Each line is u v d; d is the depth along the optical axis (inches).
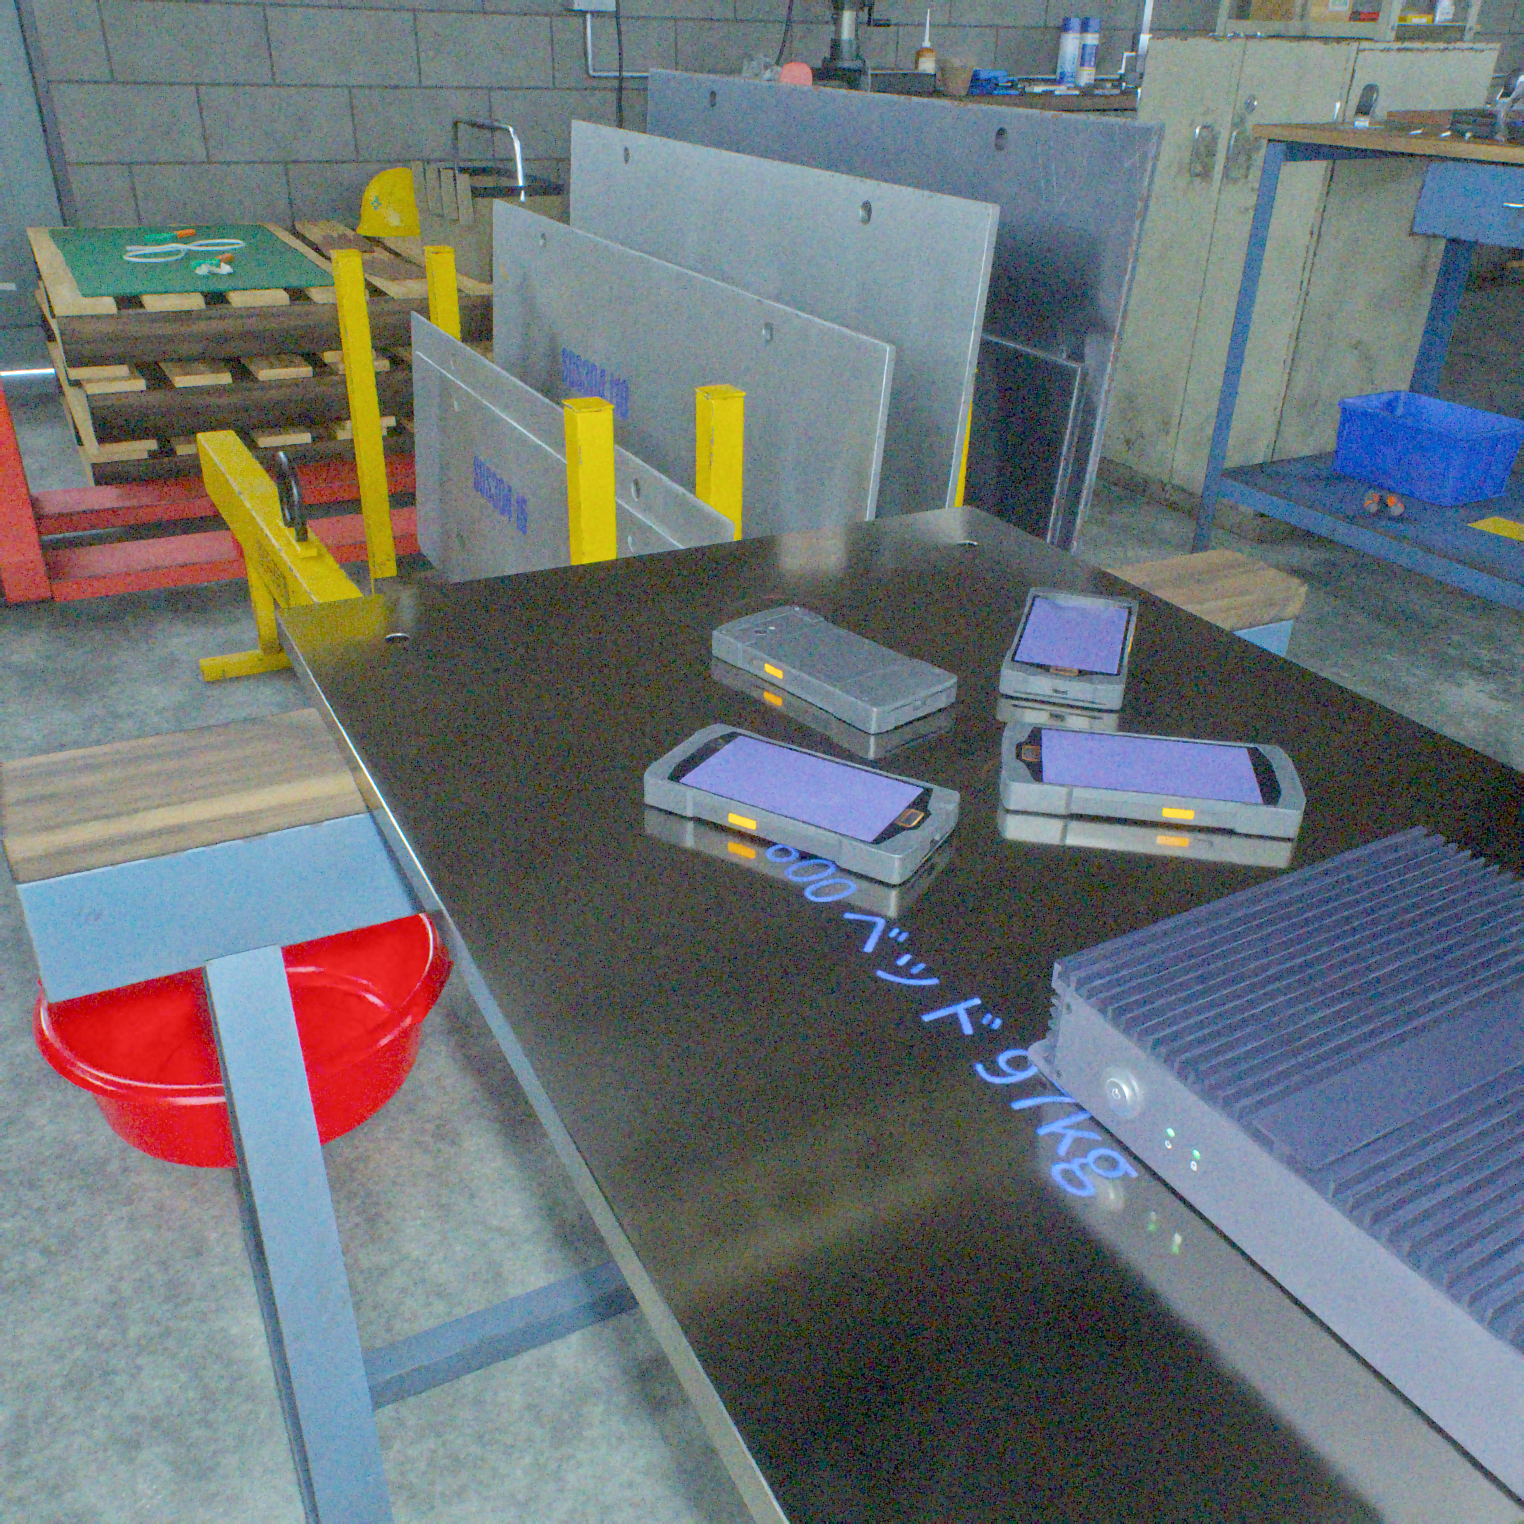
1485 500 106.79
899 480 68.14
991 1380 16.65
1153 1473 15.66
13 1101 56.53
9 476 96.28
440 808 28.14
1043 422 66.39
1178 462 126.44
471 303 125.75
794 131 83.57
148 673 92.45
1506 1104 18.44
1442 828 28.49
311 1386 33.56
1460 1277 15.79
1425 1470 15.82
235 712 87.73
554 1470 42.86
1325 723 32.67
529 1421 44.30
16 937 66.29
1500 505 105.74
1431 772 30.63
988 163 68.36
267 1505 41.72
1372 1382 16.80
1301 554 119.46
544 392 92.99
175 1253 49.89
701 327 71.43
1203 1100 18.45
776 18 177.92
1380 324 116.95
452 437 93.10
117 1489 42.10
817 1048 21.87
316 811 31.35
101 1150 54.24
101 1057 57.01
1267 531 121.44
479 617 37.05
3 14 148.04
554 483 77.12
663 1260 18.09
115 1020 58.35
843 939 24.49
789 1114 20.54
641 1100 20.73
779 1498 15.27
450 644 35.42
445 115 164.36
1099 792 28.16
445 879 25.85
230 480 84.72
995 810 28.65
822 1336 17.12
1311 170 108.02
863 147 77.50
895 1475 15.54
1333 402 118.34
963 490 67.70
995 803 28.91
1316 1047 19.38
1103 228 62.09
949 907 25.46
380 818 28.94
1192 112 117.16
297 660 35.06
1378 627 105.20
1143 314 126.64
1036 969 23.86
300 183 160.21
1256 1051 19.11
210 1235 50.64
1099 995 19.89
